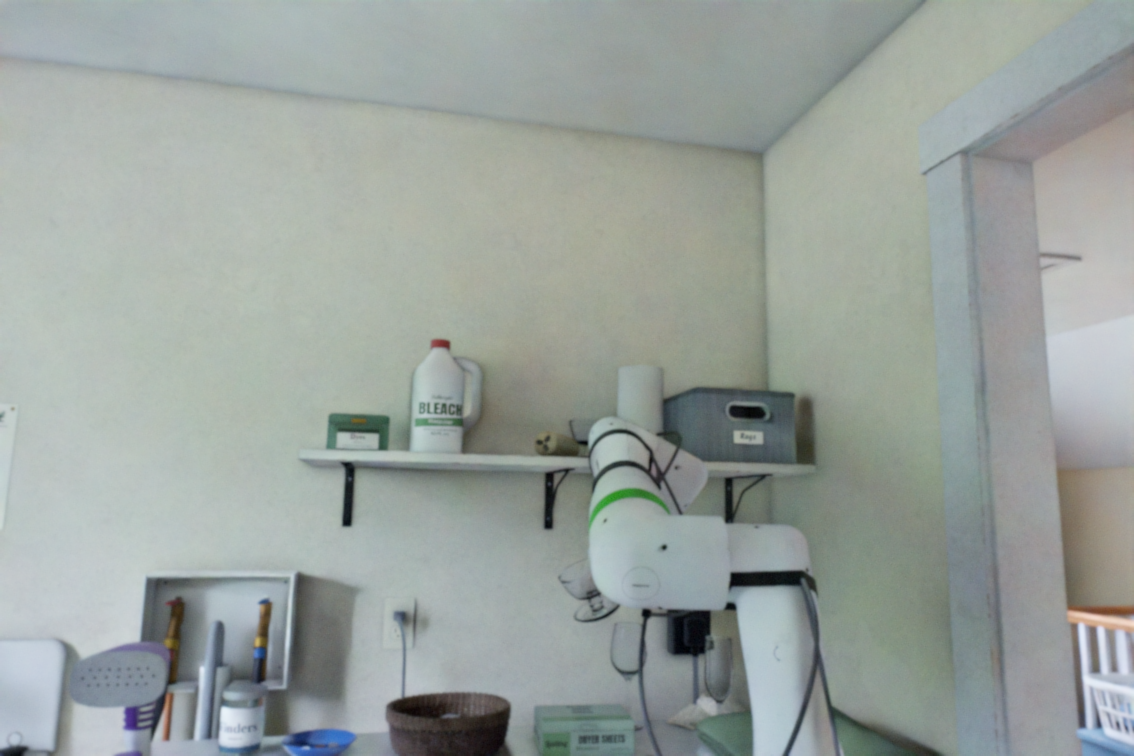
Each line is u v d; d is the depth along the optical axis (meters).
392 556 1.876
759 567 1.031
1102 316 4.044
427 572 1.888
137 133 1.887
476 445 1.960
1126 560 4.869
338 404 1.899
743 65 1.828
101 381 1.789
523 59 1.819
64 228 1.819
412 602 1.865
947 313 1.452
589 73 1.873
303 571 1.826
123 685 1.096
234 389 1.851
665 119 2.086
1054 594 1.336
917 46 1.608
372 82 1.929
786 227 2.112
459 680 1.868
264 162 1.945
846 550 1.759
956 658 1.382
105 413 1.781
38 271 1.793
